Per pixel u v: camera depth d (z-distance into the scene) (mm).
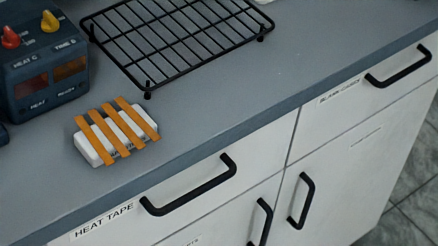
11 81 869
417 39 1188
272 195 1266
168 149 936
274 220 1350
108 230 980
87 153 894
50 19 907
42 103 930
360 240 1941
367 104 1281
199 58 1009
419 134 2234
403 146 1570
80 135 909
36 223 837
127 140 912
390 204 2035
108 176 896
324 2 1180
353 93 1211
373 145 1438
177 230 1125
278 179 1238
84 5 1116
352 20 1155
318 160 1299
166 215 1060
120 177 897
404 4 1201
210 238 1215
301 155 1235
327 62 1080
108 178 894
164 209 970
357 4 1186
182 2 1143
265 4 1160
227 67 1051
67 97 956
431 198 2063
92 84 1002
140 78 1019
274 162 1183
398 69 1273
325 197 1450
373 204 1704
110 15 1105
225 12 1136
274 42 1099
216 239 1234
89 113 934
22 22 928
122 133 918
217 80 1031
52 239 863
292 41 1105
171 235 1117
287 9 1157
